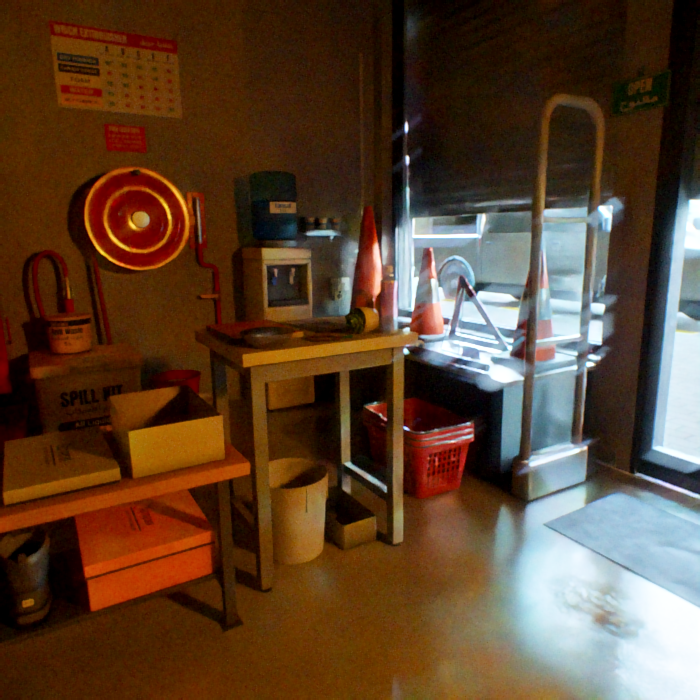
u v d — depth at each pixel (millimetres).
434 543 1829
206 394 3403
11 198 2727
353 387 3170
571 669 1290
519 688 1238
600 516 1978
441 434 2075
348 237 3730
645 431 2259
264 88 3272
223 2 3075
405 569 1688
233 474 1354
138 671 1303
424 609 1505
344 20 3455
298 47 3335
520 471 2106
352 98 3572
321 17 3376
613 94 2189
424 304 2986
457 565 1705
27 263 2808
